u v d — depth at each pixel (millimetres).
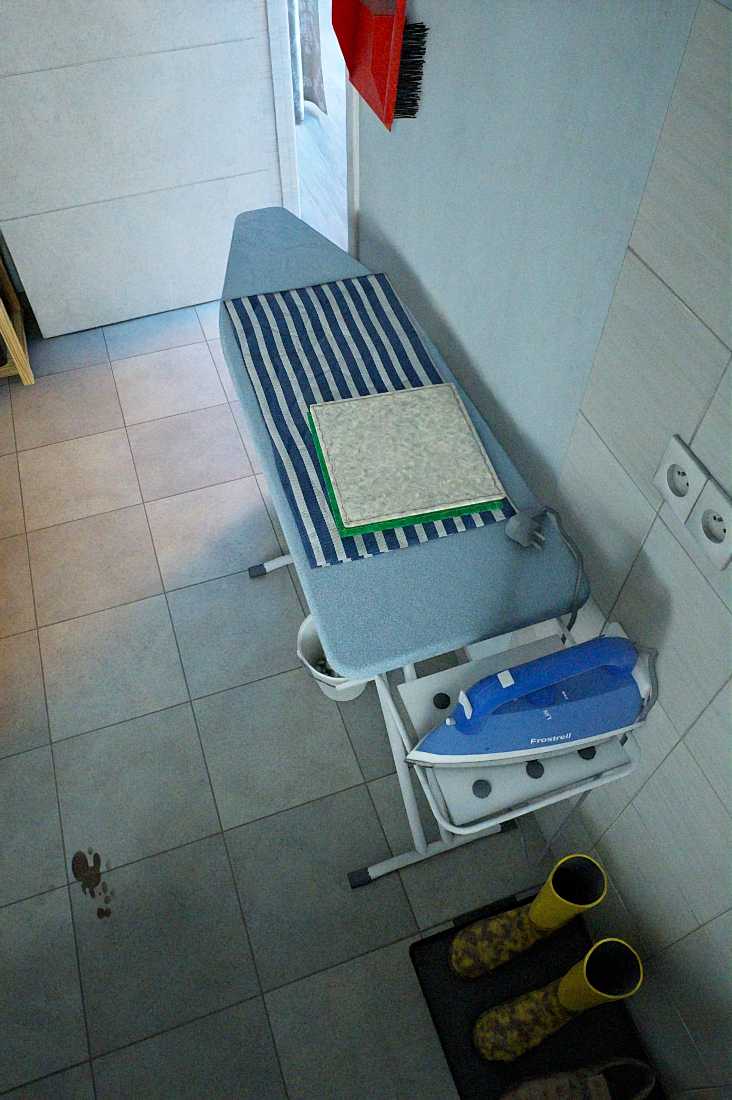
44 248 2477
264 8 2238
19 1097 1418
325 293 1447
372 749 1830
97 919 1603
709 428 833
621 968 1309
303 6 3456
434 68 1230
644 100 796
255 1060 1457
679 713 1044
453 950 1530
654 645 1059
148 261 2643
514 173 1084
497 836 1711
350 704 1899
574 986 1290
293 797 1760
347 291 1452
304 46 3590
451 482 1158
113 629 2021
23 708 1885
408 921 1606
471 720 861
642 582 1045
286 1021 1496
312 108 3805
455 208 1296
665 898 1228
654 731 1121
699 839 1080
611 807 1332
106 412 2506
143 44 2152
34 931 1587
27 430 2454
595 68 856
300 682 1934
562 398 1127
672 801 1125
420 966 1553
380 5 1274
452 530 1113
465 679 1004
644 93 793
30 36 2039
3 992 1520
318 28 3405
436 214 1377
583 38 861
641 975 1227
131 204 2476
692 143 744
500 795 913
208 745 1833
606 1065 1389
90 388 2574
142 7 2085
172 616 2046
